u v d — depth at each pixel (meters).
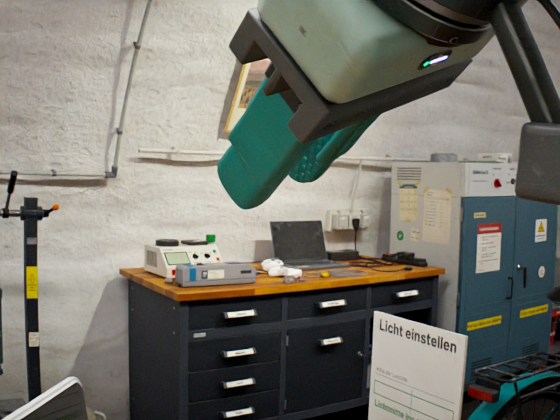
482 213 3.433
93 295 3.141
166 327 2.670
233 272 2.780
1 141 2.786
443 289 3.450
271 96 0.261
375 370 1.580
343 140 0.297
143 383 2.889
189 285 2.680
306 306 2.875
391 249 3.830
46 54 2.719
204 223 3.422
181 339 2.558
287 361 2.818
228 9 2.997
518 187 0.188
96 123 2.970
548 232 3.769
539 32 3.996
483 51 3.904
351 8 0.201
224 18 3.012
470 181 3.386
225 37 3.077
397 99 0.250
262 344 2.754
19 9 2.565
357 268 3.320
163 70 3.023
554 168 0.178
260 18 0.228
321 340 2.879
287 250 3.460
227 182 0.306
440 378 1.374
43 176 2.928
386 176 4.014
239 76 3.171
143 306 2.898
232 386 2.628
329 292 2.942
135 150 3.127
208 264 2.776
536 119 0.188
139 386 2.933
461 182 3.386
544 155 0.181
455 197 3.418
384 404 1.537
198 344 2.598
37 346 2.501
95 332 3.133
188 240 3.114
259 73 3.207
